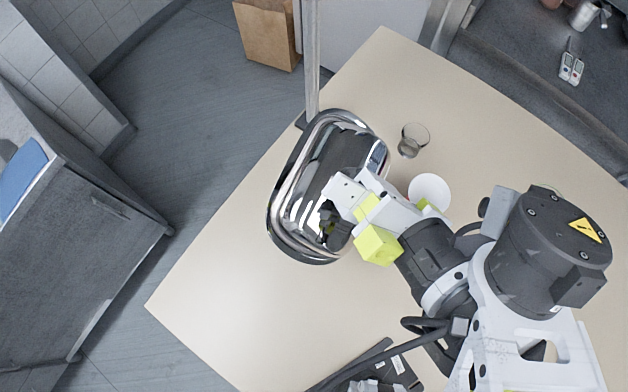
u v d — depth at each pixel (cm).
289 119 168.7
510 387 12.3
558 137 70.5
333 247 33.4
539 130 71.0
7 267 65.4
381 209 22.5
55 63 102.7
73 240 85.2
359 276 60.3
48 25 130.3
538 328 14.4
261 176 67.1
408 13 106.9
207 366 128.8
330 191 22.5
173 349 130.9
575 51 73.7
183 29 194.7
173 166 160.5
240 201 65.4
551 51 73.0
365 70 76.3
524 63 70.9
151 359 129.1
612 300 56.5
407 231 25.1
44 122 87.6
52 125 98.8
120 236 106.3
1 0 69.8
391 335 56.5
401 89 74.4
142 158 162.4
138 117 171.4
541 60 71.6
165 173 159.3
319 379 54.0
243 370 54.6
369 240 22.6
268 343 56.3
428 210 25.0
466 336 15.4
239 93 174.9
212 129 167.4
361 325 57.2
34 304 82.8
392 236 24.3
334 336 56.6
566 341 13.8
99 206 83.6
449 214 64.1
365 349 55.7
